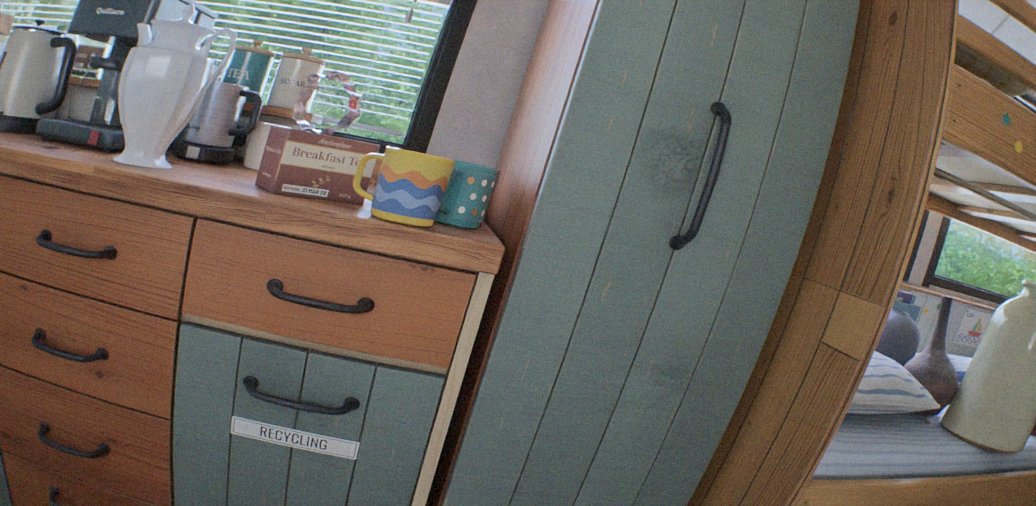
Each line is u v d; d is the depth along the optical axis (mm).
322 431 750
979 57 737
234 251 690
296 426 744
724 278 780
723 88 731
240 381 722
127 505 734
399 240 693
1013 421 798
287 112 1078
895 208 657
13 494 703
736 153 749
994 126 622
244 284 699
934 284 1493
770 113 744
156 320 691
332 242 684
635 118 723
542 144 792
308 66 1083
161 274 681
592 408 792
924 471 785
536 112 924
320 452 755
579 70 706
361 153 790
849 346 680
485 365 770
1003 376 824
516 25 1211
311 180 757
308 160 745
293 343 742
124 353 693
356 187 734
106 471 720
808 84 743
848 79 797
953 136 614
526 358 765
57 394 687
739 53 723
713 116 735
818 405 701
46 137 764
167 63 660
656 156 736
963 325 1524
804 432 708
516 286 745
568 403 786
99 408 701
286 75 1075
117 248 666
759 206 767
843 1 726
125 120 683
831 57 740
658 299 773
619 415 800
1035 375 786
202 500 748
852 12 731
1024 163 641
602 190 735
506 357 761
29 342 667
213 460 738
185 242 679
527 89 1119
